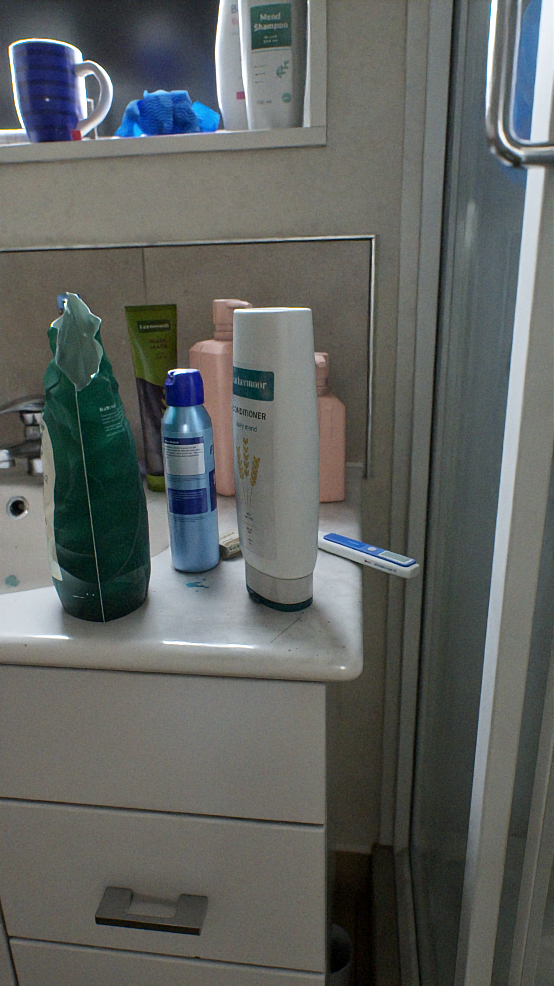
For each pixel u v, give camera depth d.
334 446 0.721
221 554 0.597
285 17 0.747
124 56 1.037
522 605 0.386
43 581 0.801
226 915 0.541
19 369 0.909
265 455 0.456
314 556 0.488
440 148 0.737
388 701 1.002
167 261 0.836
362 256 0.803
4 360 0.908
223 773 0.494
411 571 0.540
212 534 0.564
